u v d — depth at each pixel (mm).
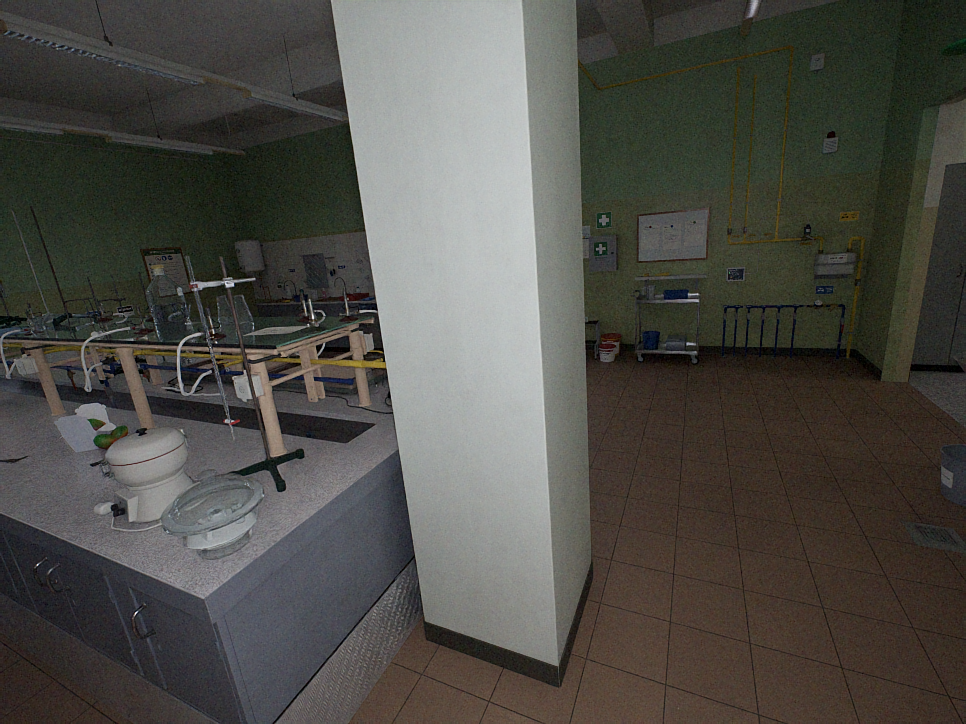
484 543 1661
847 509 2544
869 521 2433
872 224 4669
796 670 1682
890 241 4223
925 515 2440
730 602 2003
